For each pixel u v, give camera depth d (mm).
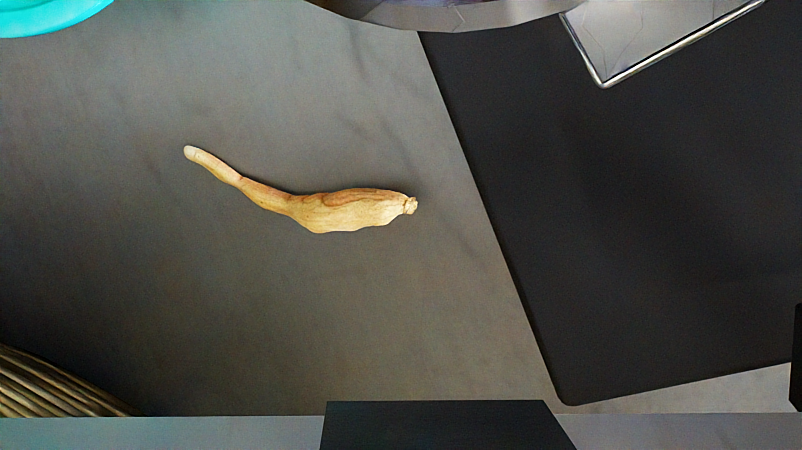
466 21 122
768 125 183
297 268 235
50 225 259
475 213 215
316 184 228
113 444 76
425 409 79
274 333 241
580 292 204
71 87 246
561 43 194
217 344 248
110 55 240
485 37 199
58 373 256
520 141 201
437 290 223
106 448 76
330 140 224
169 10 231
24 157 257
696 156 189
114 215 250
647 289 199
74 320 263
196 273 245
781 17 178
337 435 72
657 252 196
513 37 197
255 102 229
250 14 224
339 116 222
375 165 221
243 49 227
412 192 219
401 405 80
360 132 221
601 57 126
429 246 221
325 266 232
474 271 218
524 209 204
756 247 189
